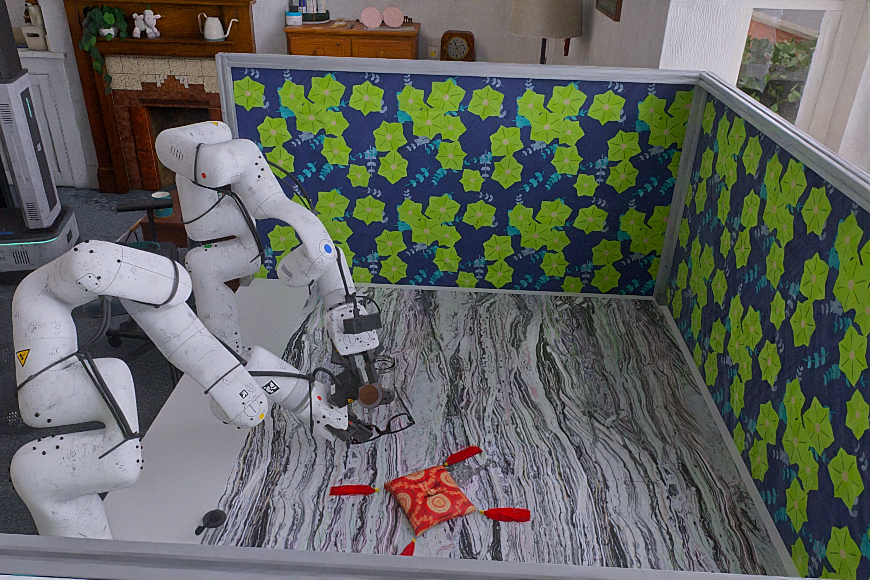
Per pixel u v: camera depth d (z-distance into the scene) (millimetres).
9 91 3279
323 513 1332
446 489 1344
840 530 1117
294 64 1839
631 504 1375
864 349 1074
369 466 1448
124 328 2656
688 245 1923
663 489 1413
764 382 1414
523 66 1810
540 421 1593
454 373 1751
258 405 1227
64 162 4815
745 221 1545
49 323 1046
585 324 1981
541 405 1646
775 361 1370
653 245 2066
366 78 1871
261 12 4329
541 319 1998
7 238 3527
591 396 1682
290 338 1872
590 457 1491
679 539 1300
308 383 1340
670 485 1424
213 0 4153
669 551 1275
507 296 2114
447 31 4488
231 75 1880
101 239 4164
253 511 1331
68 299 1097
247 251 1658
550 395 1681
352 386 1346
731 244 1619
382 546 1266
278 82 1886
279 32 4383
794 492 1271
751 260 1504
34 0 4465
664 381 1746
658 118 1887
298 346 1839
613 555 1263
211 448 1487
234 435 1525
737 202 1595
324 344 1851
